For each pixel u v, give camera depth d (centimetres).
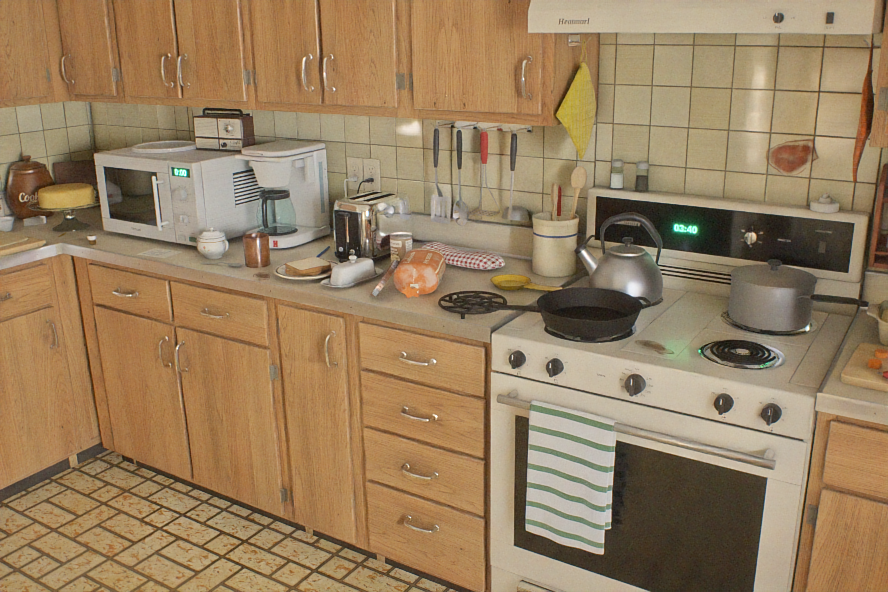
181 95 293.6
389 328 230.8
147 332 289.3
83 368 319.8
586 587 214.9
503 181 269.2
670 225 237.2
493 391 214.2
